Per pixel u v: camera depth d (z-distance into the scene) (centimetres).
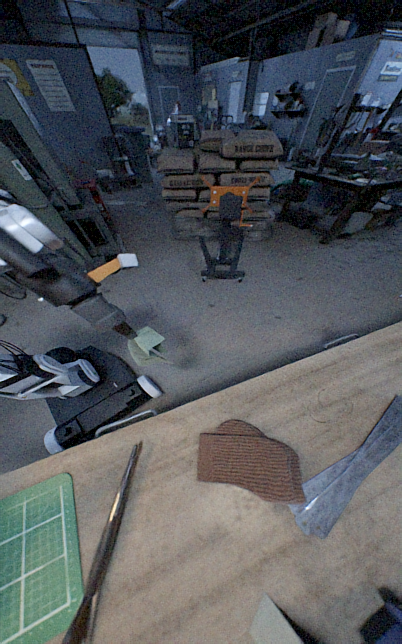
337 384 38.3
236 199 130.2
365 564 23.2
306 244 248.4
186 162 183.8
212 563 23.3
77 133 372.3
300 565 23.2
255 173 189.1
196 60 778.7
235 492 27.6
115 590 22.0
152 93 809.8
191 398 117.0
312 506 26.4
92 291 30.1
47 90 317.9
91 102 345.2
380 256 227.5
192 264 217.8
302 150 218.8
